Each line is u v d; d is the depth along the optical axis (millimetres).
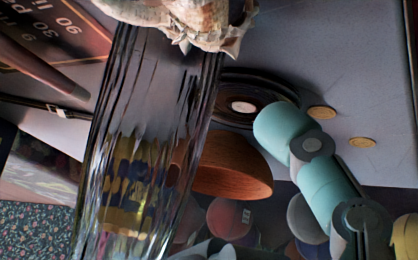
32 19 367
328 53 335
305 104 416
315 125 175
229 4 238
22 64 389
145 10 247
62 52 409
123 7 244
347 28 305
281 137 174
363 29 303
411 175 532
